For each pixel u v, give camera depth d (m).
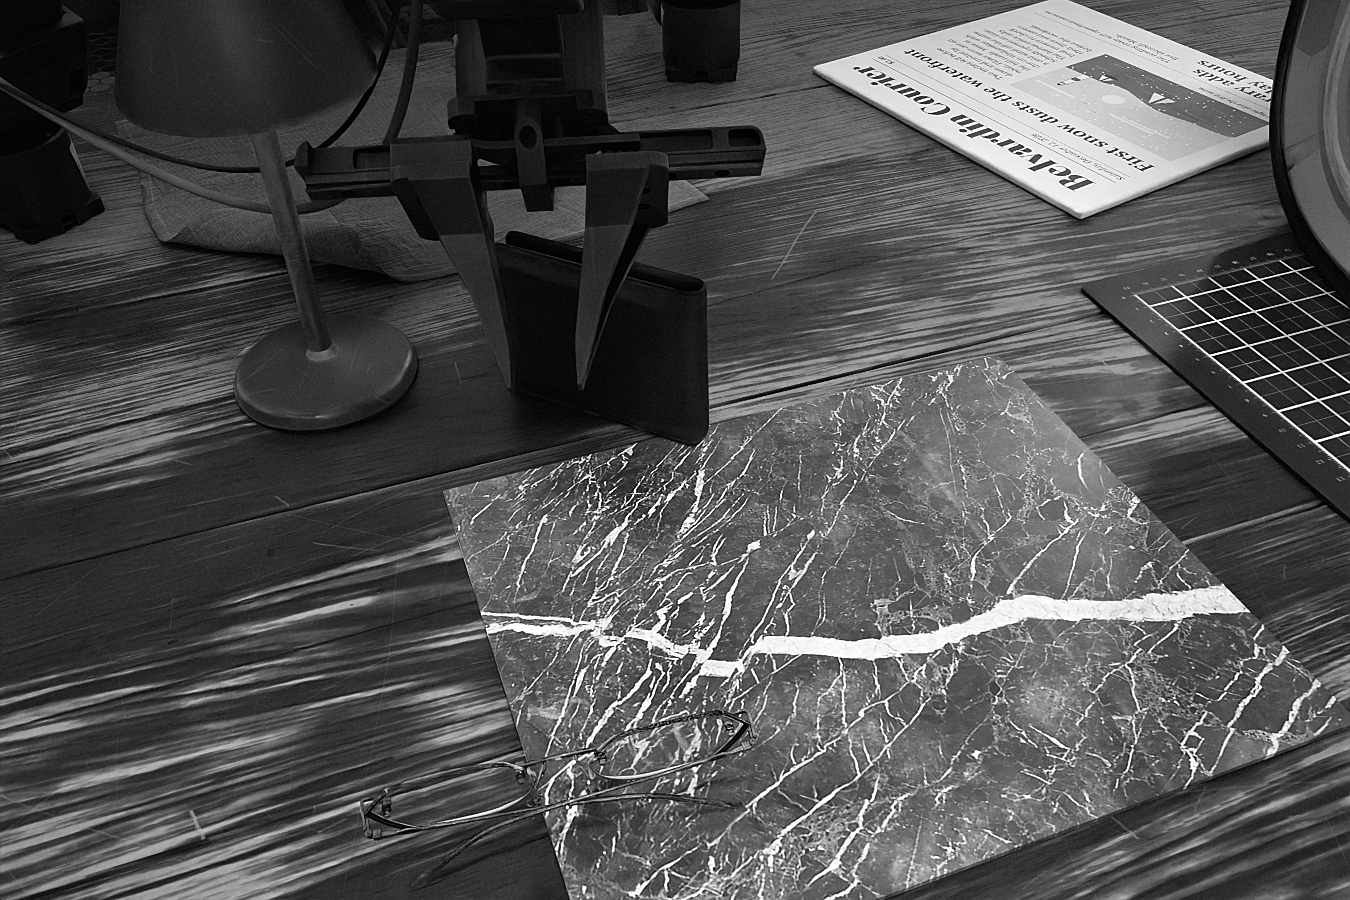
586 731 0.445
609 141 0.423
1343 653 0.470
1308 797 0.421
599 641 0.478
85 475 0.568
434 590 0.505
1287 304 0.655
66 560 0.525
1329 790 0.423
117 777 0.436
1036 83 0.880
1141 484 0.548
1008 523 0.526
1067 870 0.401
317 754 0.442
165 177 0.647
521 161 0.419
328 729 0.451
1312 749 0.436
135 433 0.592
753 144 0.444
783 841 0.408
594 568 0.510
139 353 0.645
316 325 0.595
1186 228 0.726
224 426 0.595
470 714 0.455
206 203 0.773
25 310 0.680
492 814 0.386
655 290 0.524
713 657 0.471
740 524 0.529
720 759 0.434
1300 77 0.686
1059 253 0.707
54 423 0.599
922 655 0.470
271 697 0.463
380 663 0.475
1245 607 0.486
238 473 0.567
